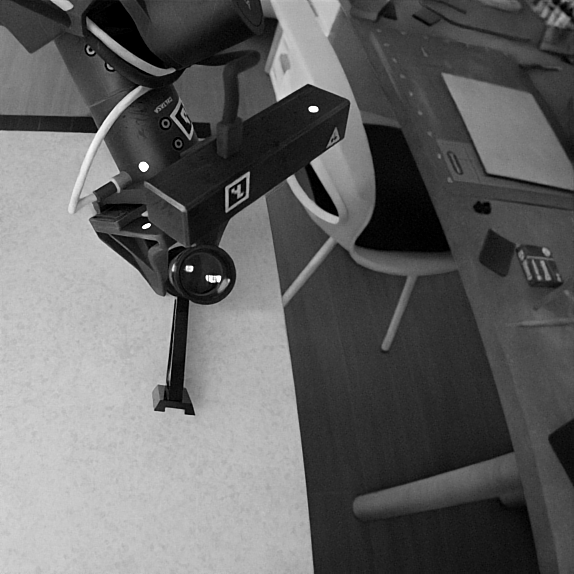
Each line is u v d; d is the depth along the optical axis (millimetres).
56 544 326
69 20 225
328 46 652
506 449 1145
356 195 659
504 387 497
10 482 347
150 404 381
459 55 817
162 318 421
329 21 1306
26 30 251
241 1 231
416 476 1117
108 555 323
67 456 359
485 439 1161
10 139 532
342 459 1143
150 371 396
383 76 787
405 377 1257
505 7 943
